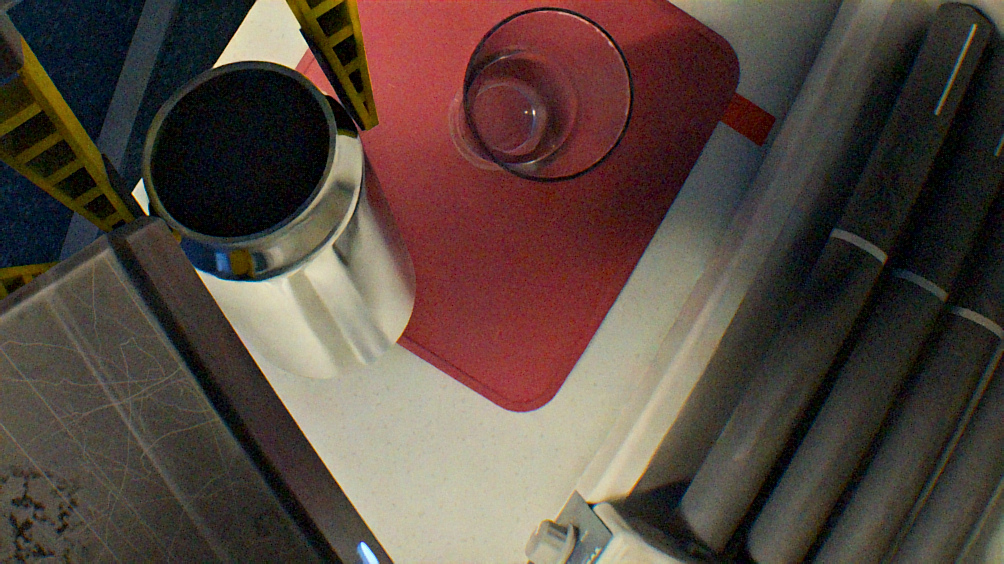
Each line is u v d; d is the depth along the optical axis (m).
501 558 0.545
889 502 0.458
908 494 0.458
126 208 0.306
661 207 0.573
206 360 0.108
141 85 1.354
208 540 0.103
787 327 0.485
